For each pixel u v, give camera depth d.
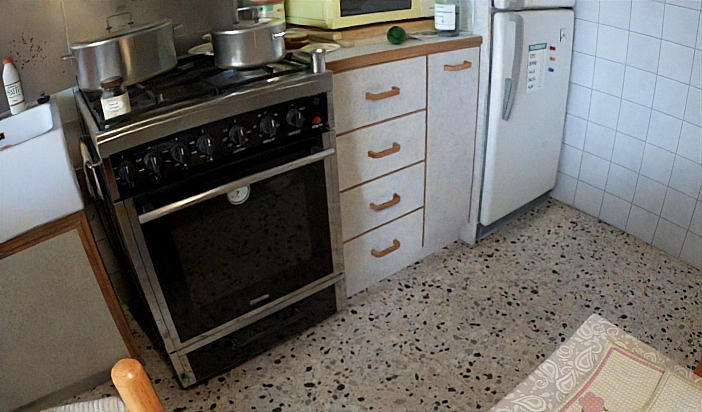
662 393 0.367
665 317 1.476
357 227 1.520
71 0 1.127
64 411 0.334
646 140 1.736
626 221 1.947
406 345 1.491
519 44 1.490
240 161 1.102
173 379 1.378
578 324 1.507
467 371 1.379
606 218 2.036
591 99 1.895
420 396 1.310
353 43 1.352
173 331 1.164
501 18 1.471
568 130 2.056
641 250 1.840
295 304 1.401
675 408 0.351
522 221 2.091
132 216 0.980
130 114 0.926
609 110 1.838
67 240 1.063
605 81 1.803
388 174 1.509
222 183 1.095
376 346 1.494
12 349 1.041
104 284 1.196
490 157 1.744
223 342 1.286
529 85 1.699
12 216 0.926
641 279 1.675
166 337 1.157
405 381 1.363
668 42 1.489
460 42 1.461
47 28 1.146
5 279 0.975
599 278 1.707
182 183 1.030
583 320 1.521
